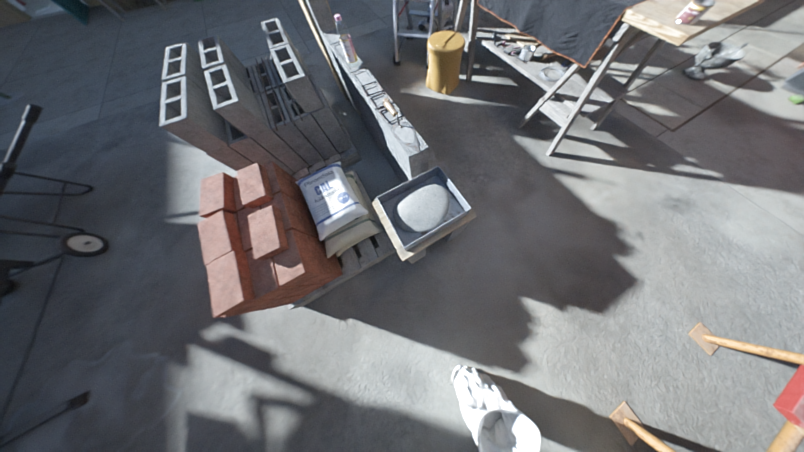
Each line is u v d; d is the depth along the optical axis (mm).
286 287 764
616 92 1309
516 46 1580
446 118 1747
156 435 898
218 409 931
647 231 1255
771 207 1304
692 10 713
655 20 765
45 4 3063
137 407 942
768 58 2003
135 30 2620
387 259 1219
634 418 879
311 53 2266
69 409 925
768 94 1777
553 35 1069
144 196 1467
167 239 1313
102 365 1018
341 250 1060
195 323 1092
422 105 1829
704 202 1332
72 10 2646
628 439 851
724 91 1803
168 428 907
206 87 1091
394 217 877
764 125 1618
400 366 985
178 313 1116
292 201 951
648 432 797
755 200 1329
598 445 849
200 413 927
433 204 869
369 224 998
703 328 1018
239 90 967
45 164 1629
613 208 1330
